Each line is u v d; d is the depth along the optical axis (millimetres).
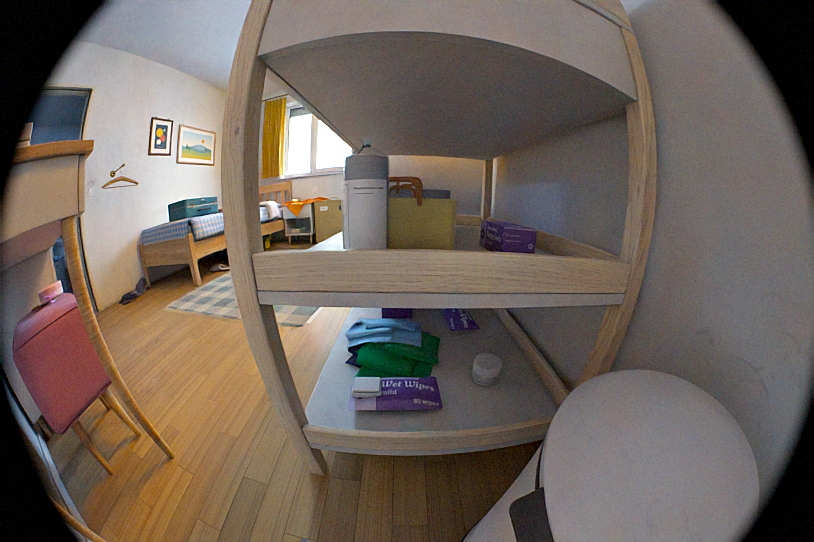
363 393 435
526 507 86
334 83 264
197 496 238
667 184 188
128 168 942
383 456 464
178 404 460
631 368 272
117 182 854
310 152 3005
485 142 607
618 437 94
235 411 514
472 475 410
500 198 890
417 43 175
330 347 880
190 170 1857
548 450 120
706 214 128
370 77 258
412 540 271
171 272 1787
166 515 146
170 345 721
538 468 120
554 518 73
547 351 560
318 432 337
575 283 250
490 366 506
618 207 308
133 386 428
